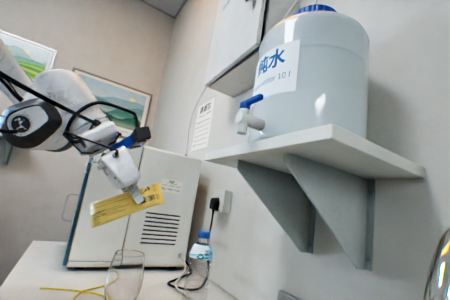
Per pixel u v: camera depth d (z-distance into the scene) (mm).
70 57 2046
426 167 433
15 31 1867
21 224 1796
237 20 871
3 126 452
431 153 431
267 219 749
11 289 612
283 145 364
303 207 603
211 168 1133
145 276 861
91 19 2154
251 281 747
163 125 2020
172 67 2203
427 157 435
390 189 475
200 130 1332
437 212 407
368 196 503
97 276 791
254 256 761
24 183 1824
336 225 443
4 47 511
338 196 453
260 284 713
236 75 908
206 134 1255
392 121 500
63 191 1947
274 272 678
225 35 939
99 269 862
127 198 547
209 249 645
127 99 2246
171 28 2550
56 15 2017
